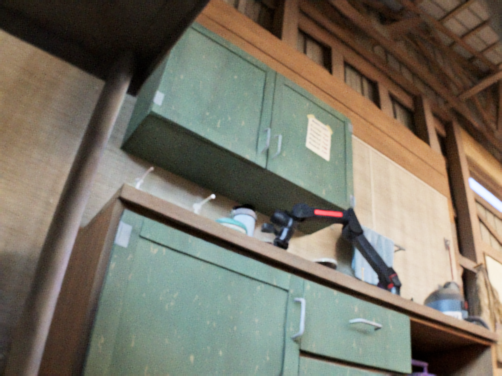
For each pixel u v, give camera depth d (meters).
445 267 3.142
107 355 0.928
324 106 2.364
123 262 1.046
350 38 3.881
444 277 3.080
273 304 1.281
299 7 3.600
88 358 0.899
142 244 1.103
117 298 0.999
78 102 1.824
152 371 0.982
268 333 1.228
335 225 2.540
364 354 1.423
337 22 3.916
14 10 0.669
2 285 1.357
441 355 2.243
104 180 1.764
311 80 3.016
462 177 4.133
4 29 0.649
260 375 1.155
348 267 2.467
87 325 0.953
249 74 2.091
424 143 3.745
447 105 4.556
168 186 1.949
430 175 3.577
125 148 1.859
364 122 3.232
